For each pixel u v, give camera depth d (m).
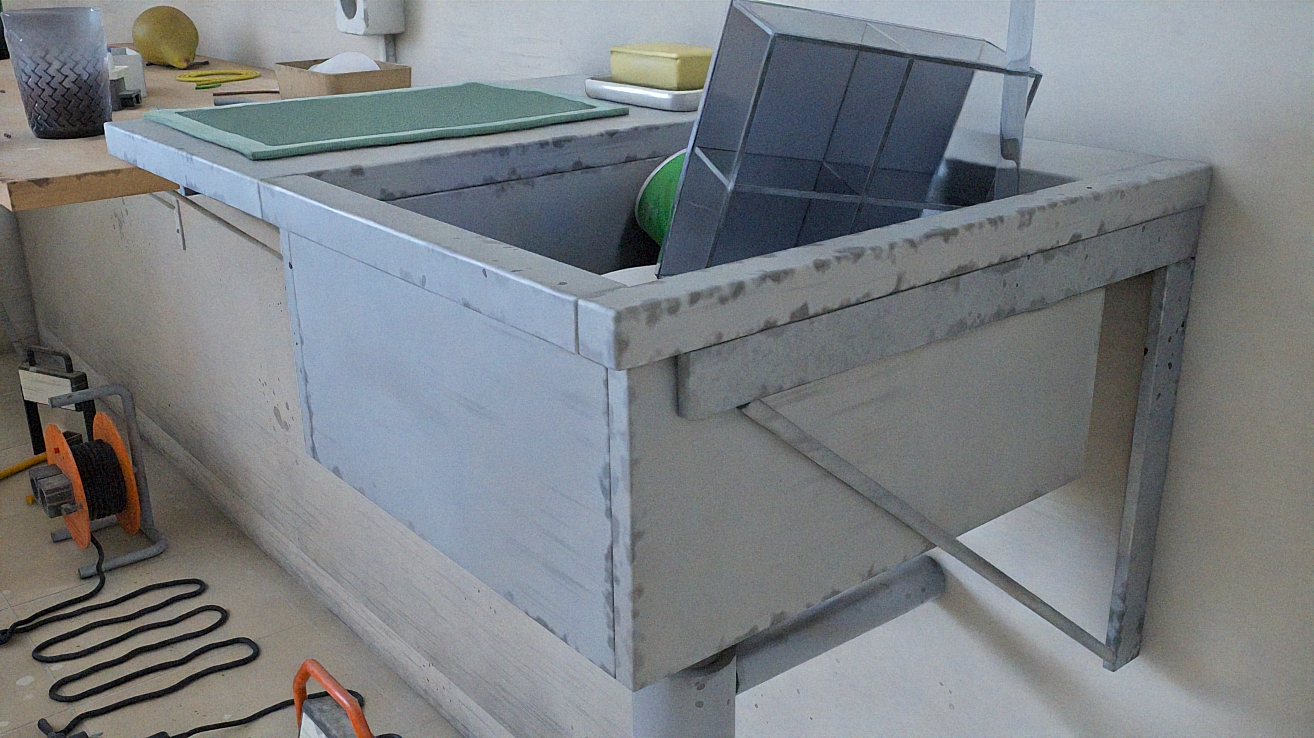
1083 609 0.775
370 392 0.616
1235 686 0.704
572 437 0.476
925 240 0.508
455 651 1.532
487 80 1.177
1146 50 0.660
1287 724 0.684
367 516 1.656
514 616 1.386
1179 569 0.715
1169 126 0.660
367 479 0.644
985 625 0.841
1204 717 0.725
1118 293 0.706
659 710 0.709
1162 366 0.670
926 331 0.527
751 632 0.520
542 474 0.500
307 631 1.806
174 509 2.190
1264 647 0.685
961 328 0.543
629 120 0.806
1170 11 0.645
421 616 1.590
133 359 2.404
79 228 2.501
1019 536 0.801
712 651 0.507
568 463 0.483
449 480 0.568
